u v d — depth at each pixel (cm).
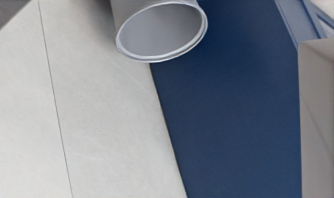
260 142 130.1
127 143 133.7
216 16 147.8
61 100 124.3
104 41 148.9
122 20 133.6
